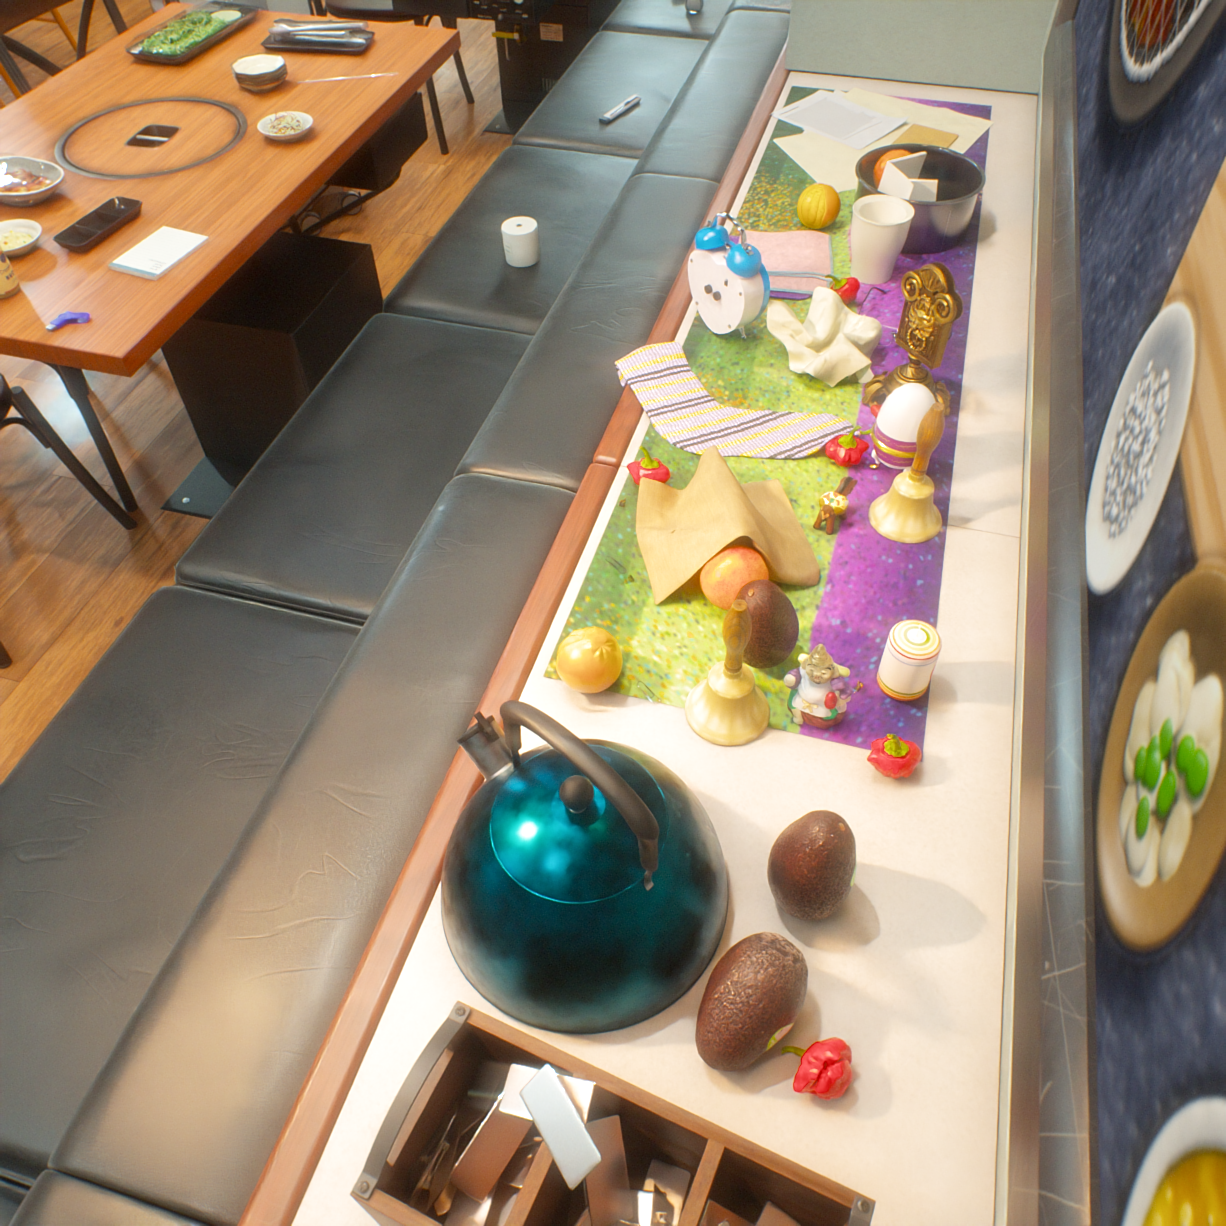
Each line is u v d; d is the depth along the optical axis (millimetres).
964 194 1579
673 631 1049
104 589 2302
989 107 1868
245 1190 761
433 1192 670
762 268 1307
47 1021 1202
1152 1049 329
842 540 1133
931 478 1199
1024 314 1425
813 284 1463
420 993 807
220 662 1558
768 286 1315
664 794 790
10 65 2366
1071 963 404
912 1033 781
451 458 1869
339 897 912
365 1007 797
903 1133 735
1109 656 466
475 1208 667
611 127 2774
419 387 2013
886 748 915
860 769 938
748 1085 758
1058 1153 363
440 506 1261
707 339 1393
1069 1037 386
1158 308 507
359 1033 784
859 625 1051
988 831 894
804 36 1941
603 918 732
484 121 3892
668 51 3120
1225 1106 275
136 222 1913
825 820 782
